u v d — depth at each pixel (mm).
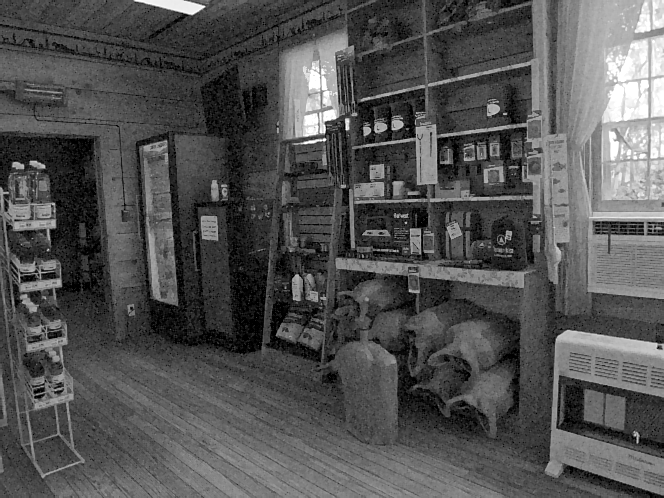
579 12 2470
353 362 2621
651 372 1940
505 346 2705
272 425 2838
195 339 4516
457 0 2848
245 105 4783
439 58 3102
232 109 4451
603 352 2073
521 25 2769
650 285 2333
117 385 3548
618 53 2352
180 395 3331
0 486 2239
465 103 3079
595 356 2097
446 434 2644
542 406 2798
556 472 2181
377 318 3121
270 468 2371
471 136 2982
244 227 4158
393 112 3265
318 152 3925
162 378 3672
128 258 4819
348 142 3681
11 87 3892
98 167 4605
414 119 3170
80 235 7376
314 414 2967
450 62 3124
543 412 2815
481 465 2316
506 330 2800
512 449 2448
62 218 7633
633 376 1989
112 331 4767
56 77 4258
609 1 2358
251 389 3403
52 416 3028
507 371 2635
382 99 3363
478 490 2116
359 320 2707
